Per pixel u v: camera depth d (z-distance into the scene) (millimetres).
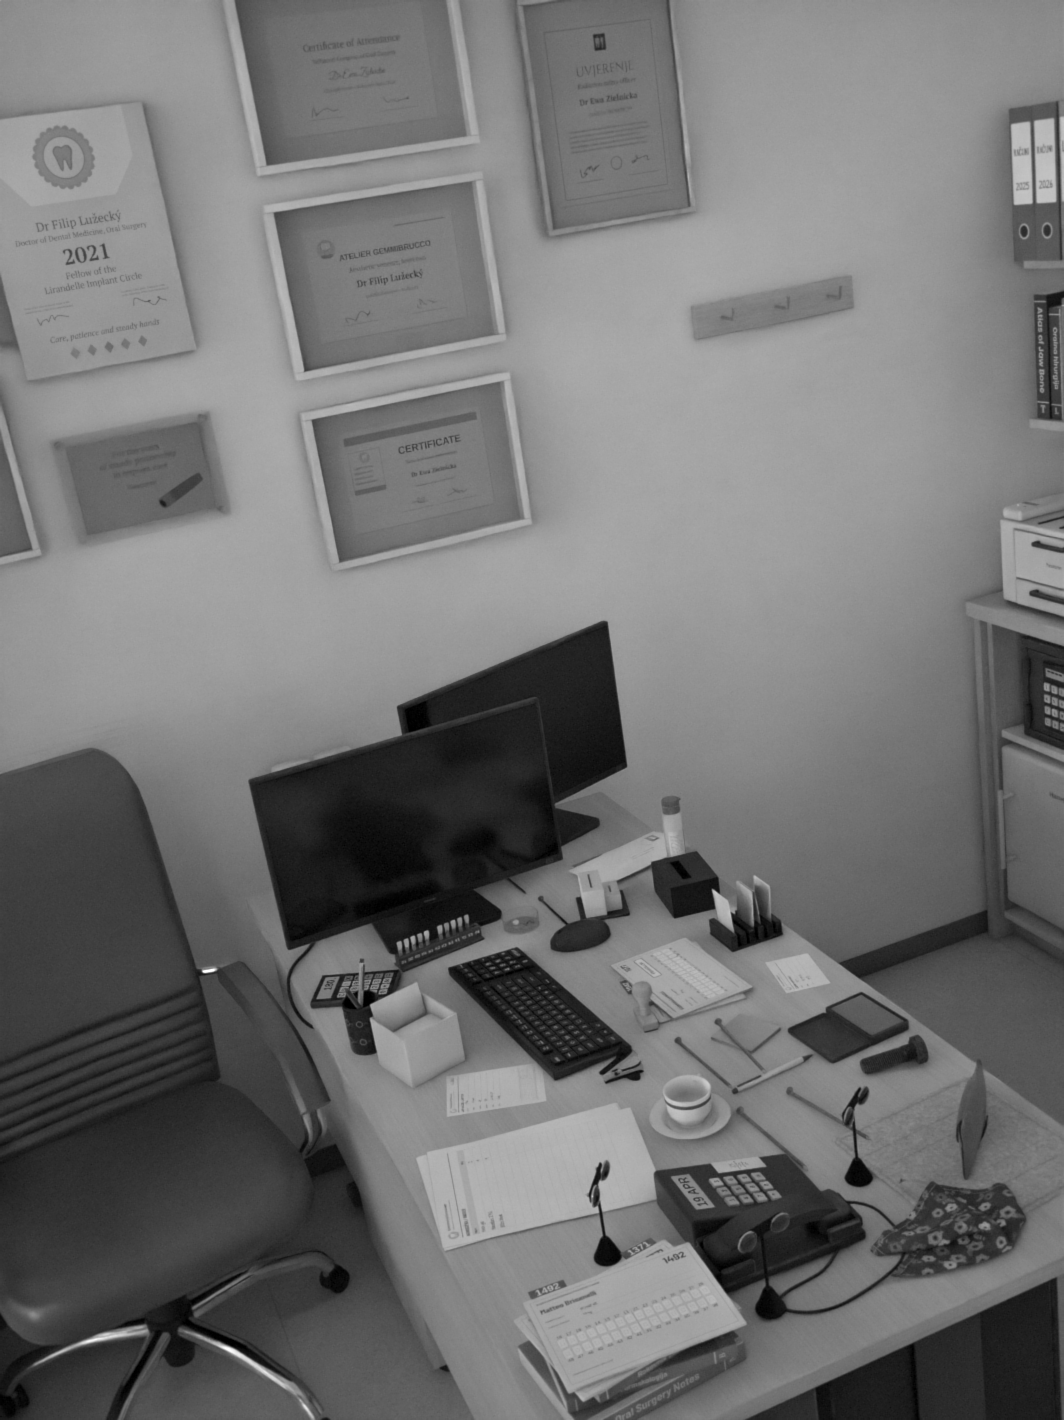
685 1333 1617
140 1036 2730
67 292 2627
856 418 3325
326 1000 2530
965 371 3399
